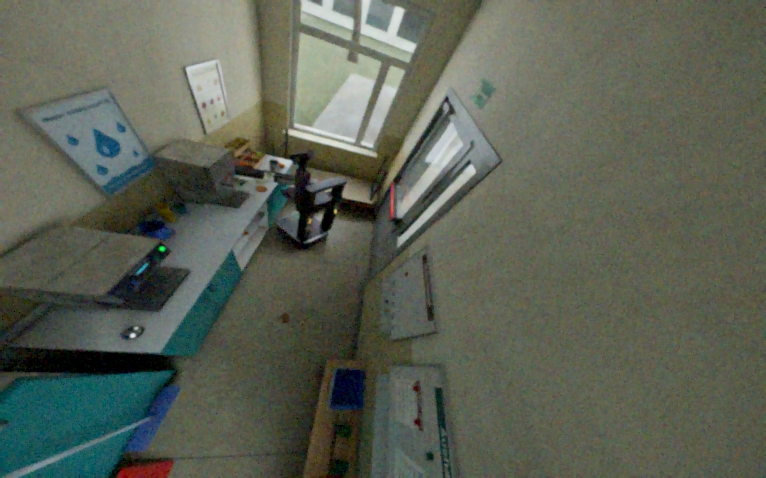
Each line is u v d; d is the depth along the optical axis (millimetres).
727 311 375
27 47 851
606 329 511
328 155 3629
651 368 432
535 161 859
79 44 991
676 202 471
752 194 388
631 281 497
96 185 1242
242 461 1565
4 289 909
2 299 1021
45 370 1209
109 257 1053
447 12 2123
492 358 763
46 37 889
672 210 472
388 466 1098
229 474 1511
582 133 716
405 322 1408
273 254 2730
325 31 2330
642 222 511
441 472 794
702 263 414
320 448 1432
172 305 1380
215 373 1838
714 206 422
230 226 1880
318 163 3782
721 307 381
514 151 987
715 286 393
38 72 899
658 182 507
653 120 552
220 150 1727
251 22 2132
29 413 771
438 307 1151
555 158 780
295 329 2234
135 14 1165
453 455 772
